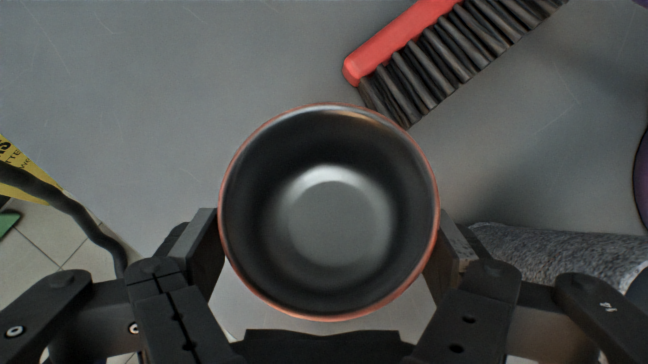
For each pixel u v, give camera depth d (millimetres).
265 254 156
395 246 157
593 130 302
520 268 195
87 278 103
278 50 302
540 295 105
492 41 270
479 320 80
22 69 298
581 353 100
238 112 299
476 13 285
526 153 301
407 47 283
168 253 116
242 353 80
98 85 298
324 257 164
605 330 86
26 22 300
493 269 104
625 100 304
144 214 294
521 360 292
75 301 97
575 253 167
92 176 294
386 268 153
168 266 108
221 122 298
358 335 87
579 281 99
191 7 303
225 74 300
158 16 302
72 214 968
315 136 155
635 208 300
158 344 74
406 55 291
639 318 89
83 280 102
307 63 302
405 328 292
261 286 132
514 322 103
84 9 301
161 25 302
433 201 133
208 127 298
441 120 301
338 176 171
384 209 165
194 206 294
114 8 302
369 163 165
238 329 290
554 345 101
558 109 303
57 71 298
